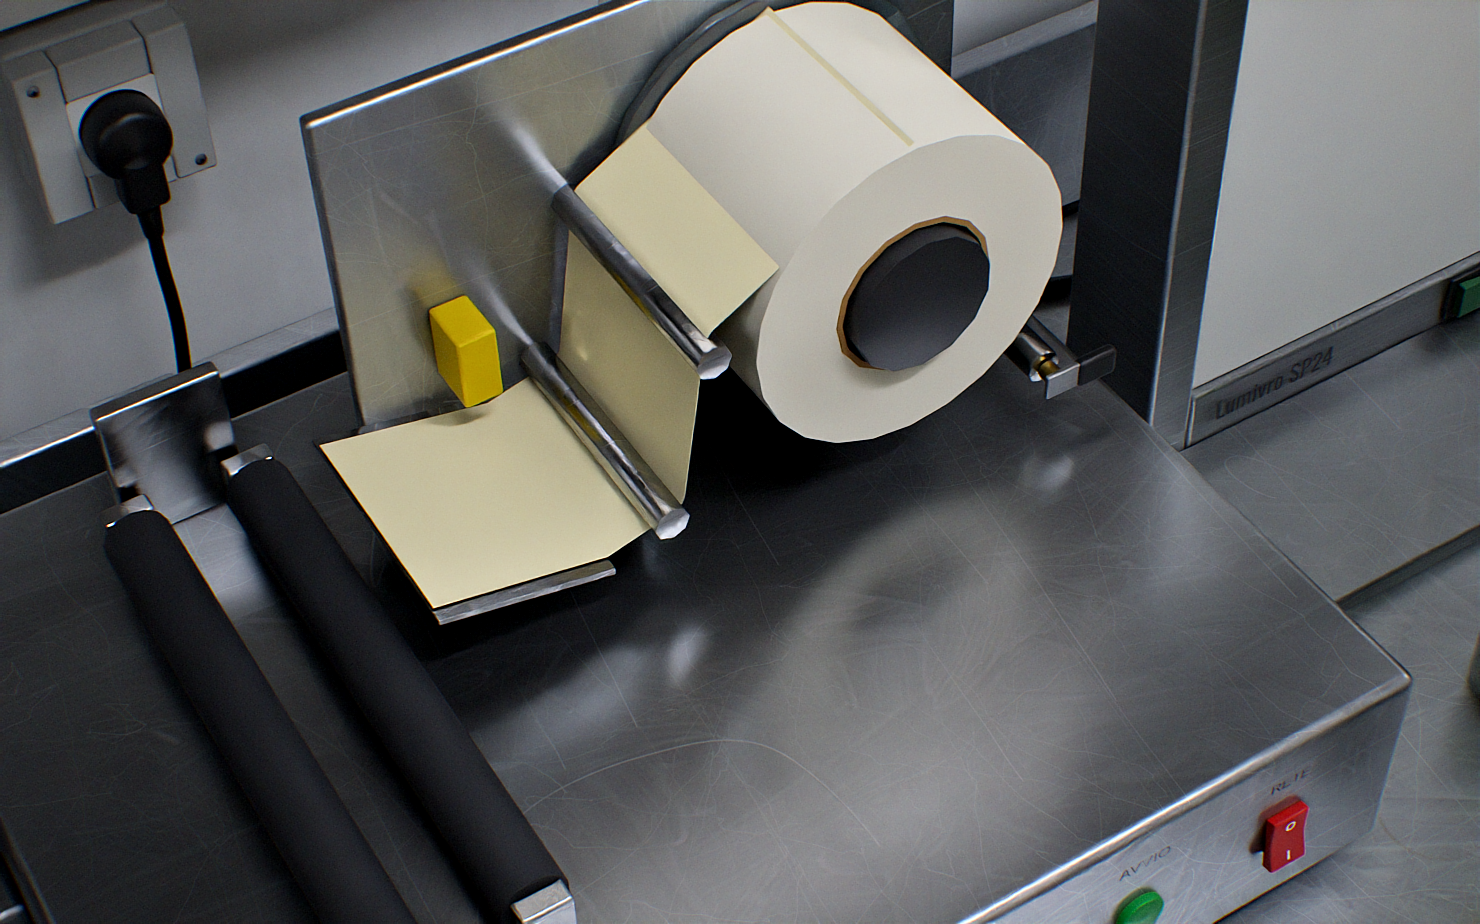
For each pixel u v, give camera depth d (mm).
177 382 1103
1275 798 1068
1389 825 1174
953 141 1033
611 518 1096
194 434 1123
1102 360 1158
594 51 1064
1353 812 1124
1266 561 1121
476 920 993
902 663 1083
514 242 1109
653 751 1051
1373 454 1329
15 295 1227
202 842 1023
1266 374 1334
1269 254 1275
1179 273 1230
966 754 1047
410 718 1022
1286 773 1058
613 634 1098
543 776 1043
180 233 1259
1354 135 1250
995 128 1056
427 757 1009
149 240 1169
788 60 1070
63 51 1109
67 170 1137
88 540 1145
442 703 1033
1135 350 1282
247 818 1031
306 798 993
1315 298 1325
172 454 1123
